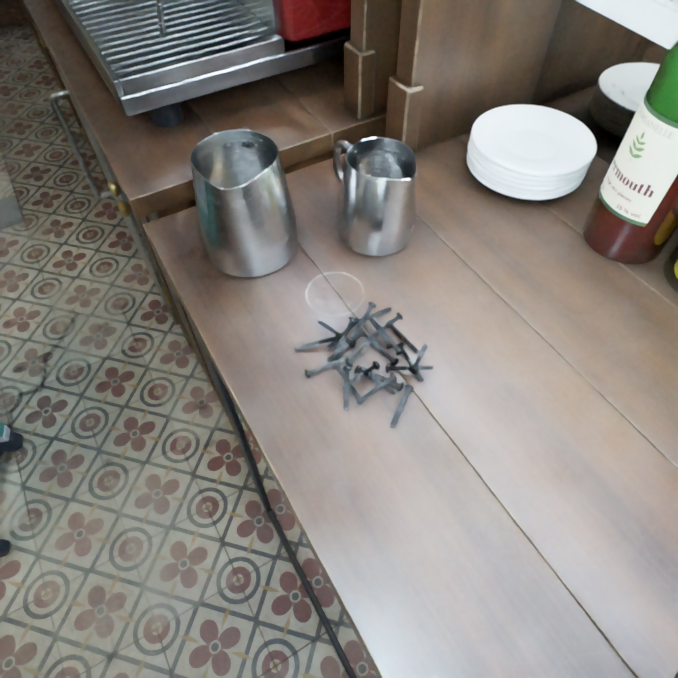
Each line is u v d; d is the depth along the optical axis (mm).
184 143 687
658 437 427
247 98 756
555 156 597
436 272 542
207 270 545
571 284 531
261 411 443
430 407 445
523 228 583
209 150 502
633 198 491
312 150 705
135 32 697
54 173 2164
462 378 463
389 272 542
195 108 740
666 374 464
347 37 720
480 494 399
